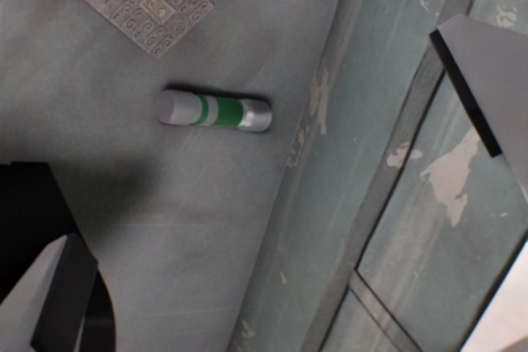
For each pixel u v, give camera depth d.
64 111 0.336
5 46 0.302
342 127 0.398
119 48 0.332
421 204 0.362
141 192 0.391
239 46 0.366
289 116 0.414
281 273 0.463
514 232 0.321
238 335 0.516
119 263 0.415
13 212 0.312
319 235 0.428
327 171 0.413
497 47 0.122
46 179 0.338
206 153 0.398
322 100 0.407
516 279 0.317
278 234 0.459
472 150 0.333
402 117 0.363
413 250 0.371
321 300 0.436
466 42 0.131
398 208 0.375
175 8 0.321
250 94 0.389
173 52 0.348
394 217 0.378
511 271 0.319
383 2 0.361
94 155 0.361
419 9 0.344
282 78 0.394
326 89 0.403
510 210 0.321
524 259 0.312
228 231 0.447
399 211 0.375
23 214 0.314
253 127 0.382
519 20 0.303
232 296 0.490
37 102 0.326
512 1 0.304
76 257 0.155
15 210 0.313
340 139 0.401
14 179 0.328
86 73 0.331
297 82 0.401
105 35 0.324
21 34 0.303
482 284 0.339
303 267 0.444
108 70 0.336
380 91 0.372
